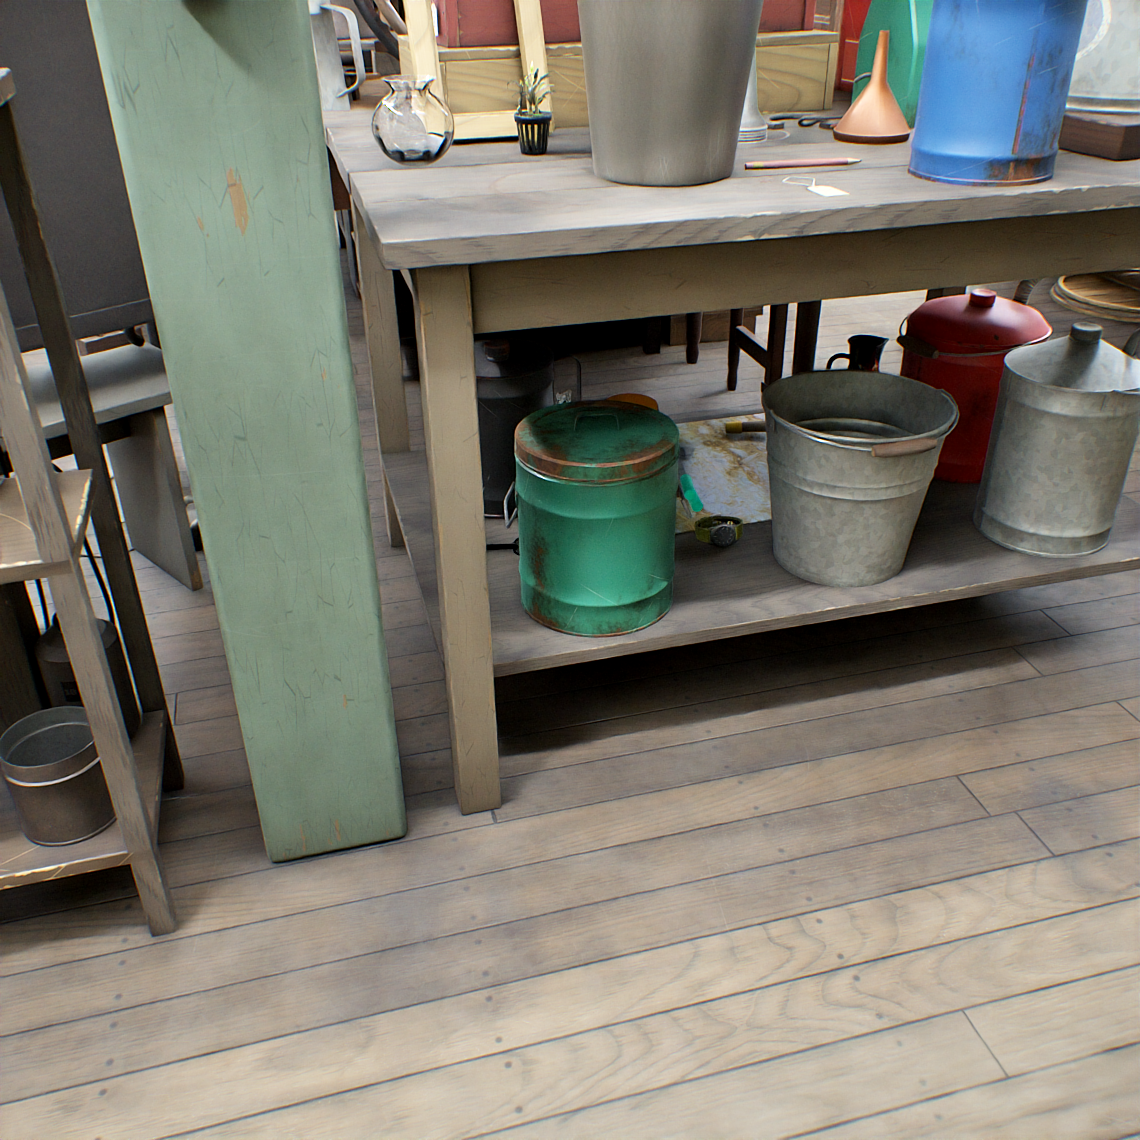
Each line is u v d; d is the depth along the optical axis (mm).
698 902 1345
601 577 1445
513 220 1122
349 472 1167
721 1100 1120
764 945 1288
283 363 1091
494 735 1427
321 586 1224
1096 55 1374
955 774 1543
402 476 1940
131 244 1693
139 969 1270
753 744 1603
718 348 3107
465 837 1446
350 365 1115
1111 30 1354
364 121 1702
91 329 1694
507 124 1521
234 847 1435
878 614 1902
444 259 1074
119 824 1218
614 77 1213
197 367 1071
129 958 1284
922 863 1398
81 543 1104
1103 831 1445
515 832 1452
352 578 1230
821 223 1162
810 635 1847
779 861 1403
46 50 1519
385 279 1873
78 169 1601
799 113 1671
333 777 1359
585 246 1106
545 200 1203
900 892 1357
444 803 1502
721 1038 1182
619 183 1277
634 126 1226
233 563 1182
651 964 1266
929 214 1191
